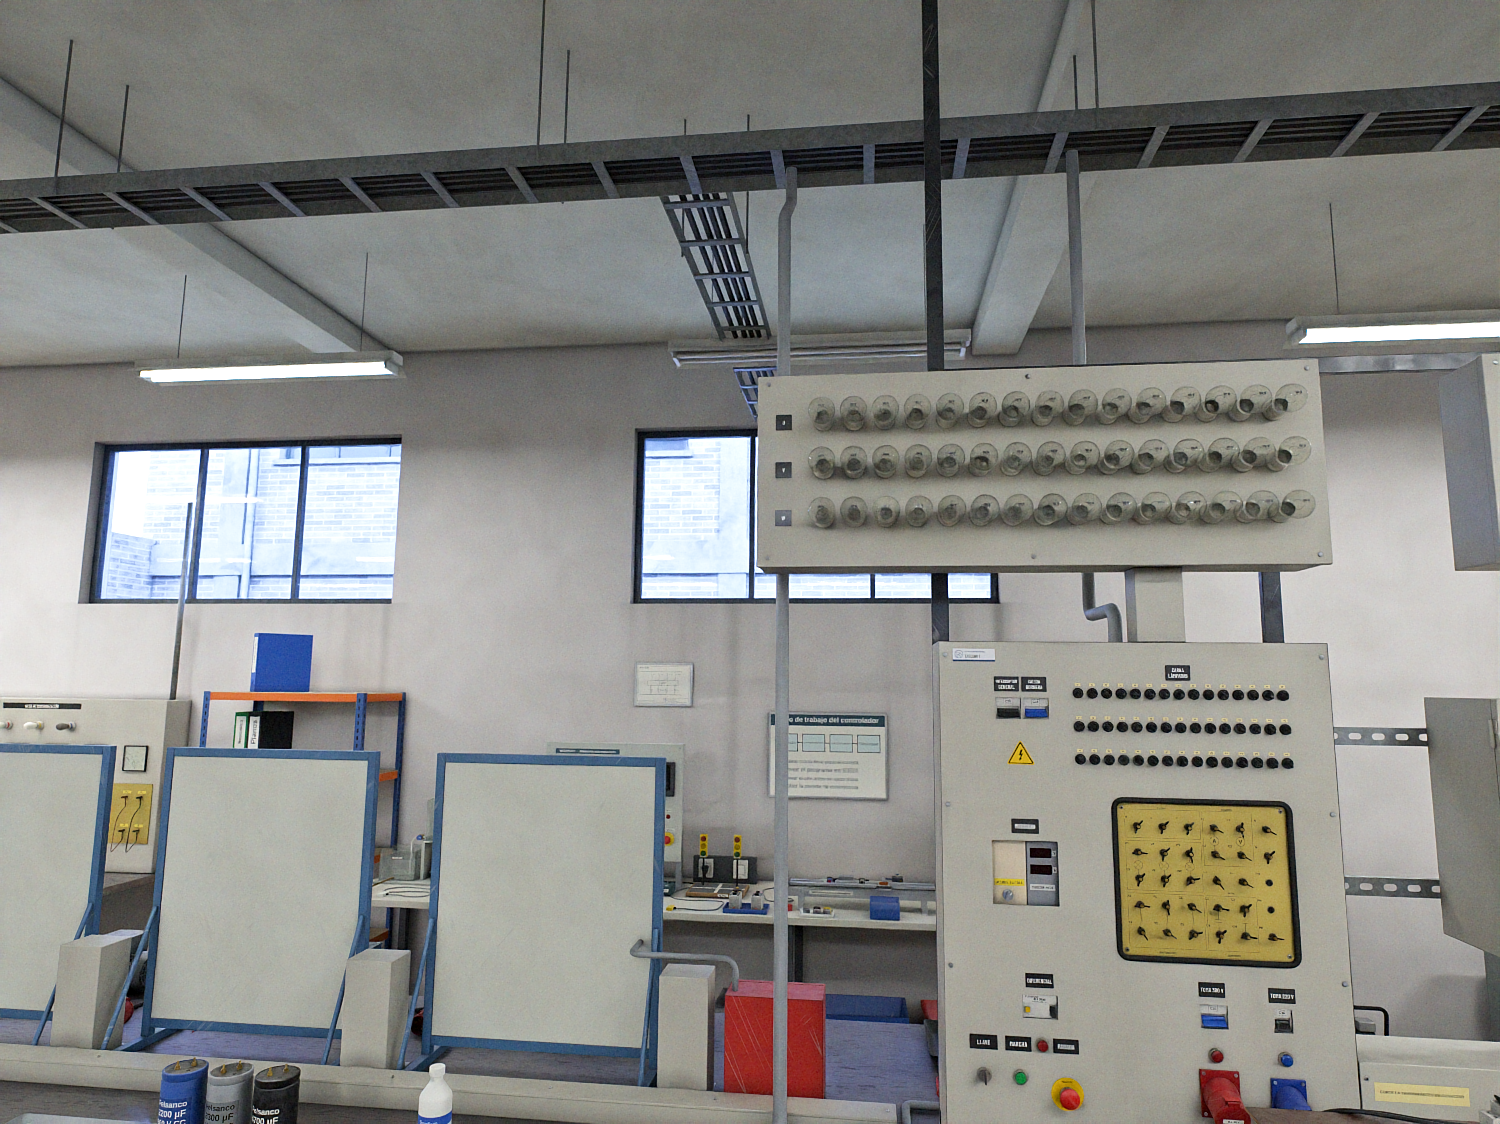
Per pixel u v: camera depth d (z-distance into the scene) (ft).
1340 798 15.014
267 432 18.352
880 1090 7.786
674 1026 7.538
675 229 9.791
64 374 19.122
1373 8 8.734
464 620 17.313
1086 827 6.448
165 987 8.612
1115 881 6.369
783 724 7.184
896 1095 7.695
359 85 10.028
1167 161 8.459
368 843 8.537
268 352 18.301
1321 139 8.092
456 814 8.478
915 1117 7.308
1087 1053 6.258
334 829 8.606
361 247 13.799
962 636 16.116
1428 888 6.858
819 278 14.689
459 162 8.647
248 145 11.182
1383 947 14.651
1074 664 6.603
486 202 9.288
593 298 15.550
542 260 14.162
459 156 8.655
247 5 8.852
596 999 8.100
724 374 17.302
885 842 15.825
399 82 9.971
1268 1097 6.086
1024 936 6.406
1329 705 6.353
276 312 15.106
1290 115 7.711
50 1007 8.336
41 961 8.802
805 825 16.031
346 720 17.349
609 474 17.330
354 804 8.614
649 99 10.216
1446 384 6.777
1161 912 6.327
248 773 8.787
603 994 8.098
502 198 9.271
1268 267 14.137
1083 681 6.579
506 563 17.356
